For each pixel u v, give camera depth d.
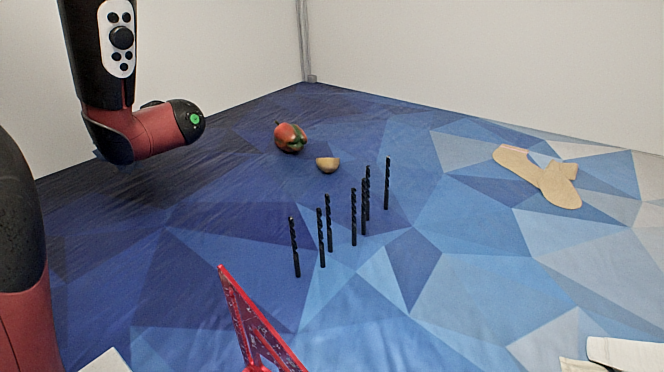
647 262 0.591
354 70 1.339
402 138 1.011
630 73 0.840
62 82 0.880
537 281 0.566
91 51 0.491
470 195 0.767
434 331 0.500
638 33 0.802
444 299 0.544
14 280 0.234
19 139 0.853
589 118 0.929
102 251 0.668
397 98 1.272
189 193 0.819
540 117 1.001
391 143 0.987
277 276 0.597
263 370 0.434
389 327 0.508
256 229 0.702
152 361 0.481
